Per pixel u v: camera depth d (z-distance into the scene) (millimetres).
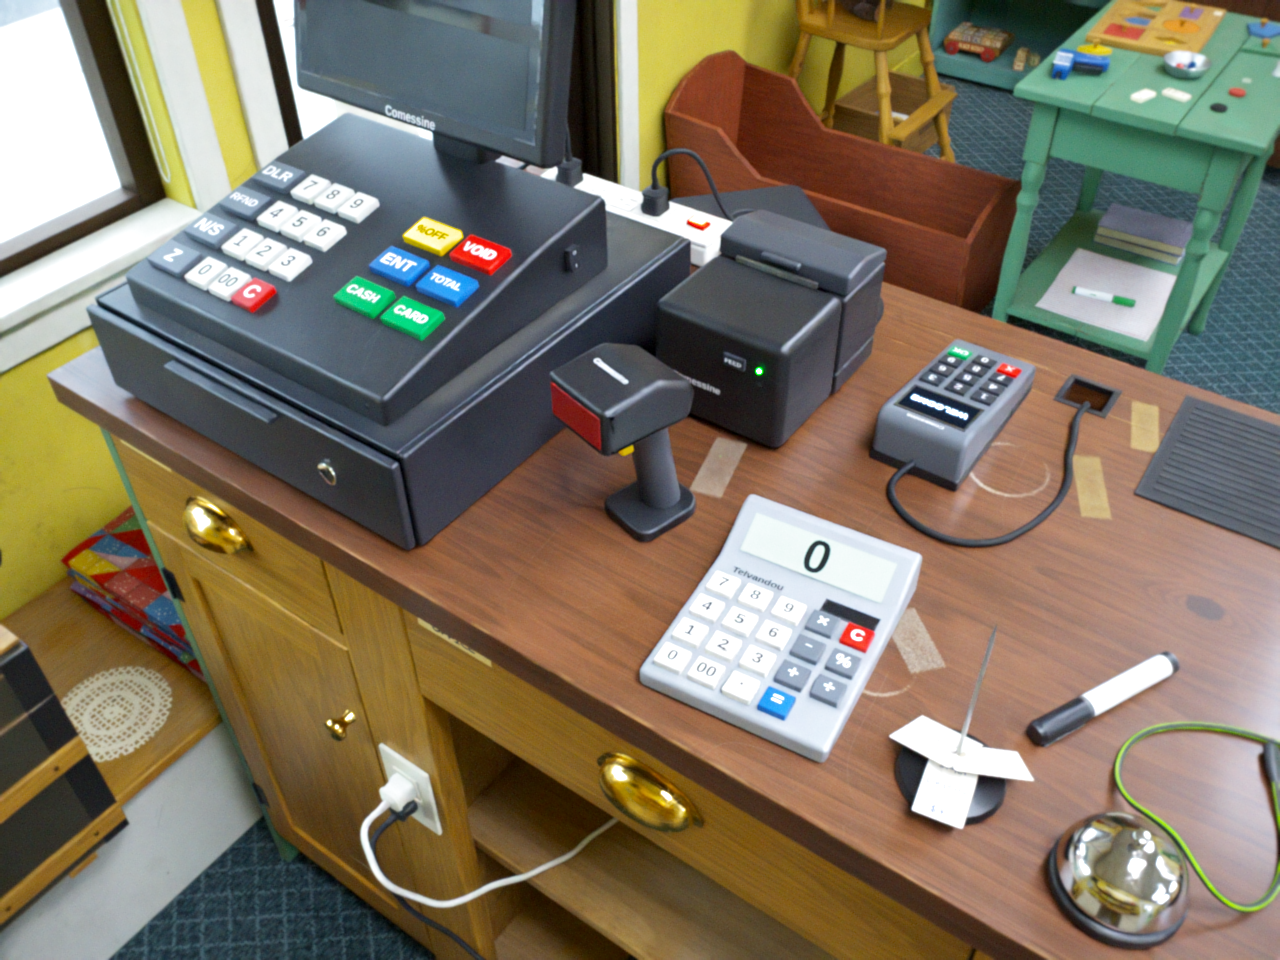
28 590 1809
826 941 887
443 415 926
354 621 1084
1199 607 898
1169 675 841
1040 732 793
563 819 1340
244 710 1465
